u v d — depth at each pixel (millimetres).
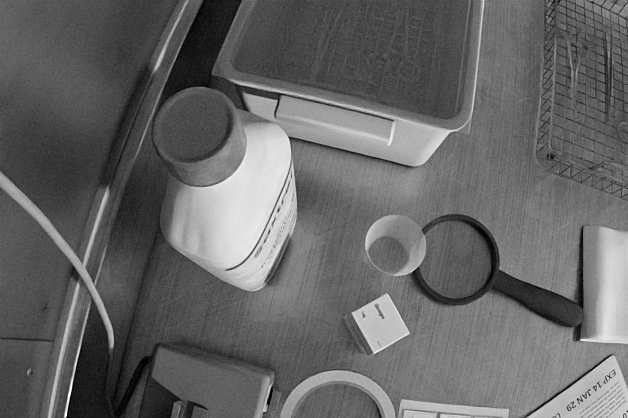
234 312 427
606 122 472
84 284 331
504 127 480
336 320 428
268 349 420
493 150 473
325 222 450
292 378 414
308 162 464
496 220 455
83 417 337
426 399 411
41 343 296
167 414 339
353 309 431
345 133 359
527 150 474
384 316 365
